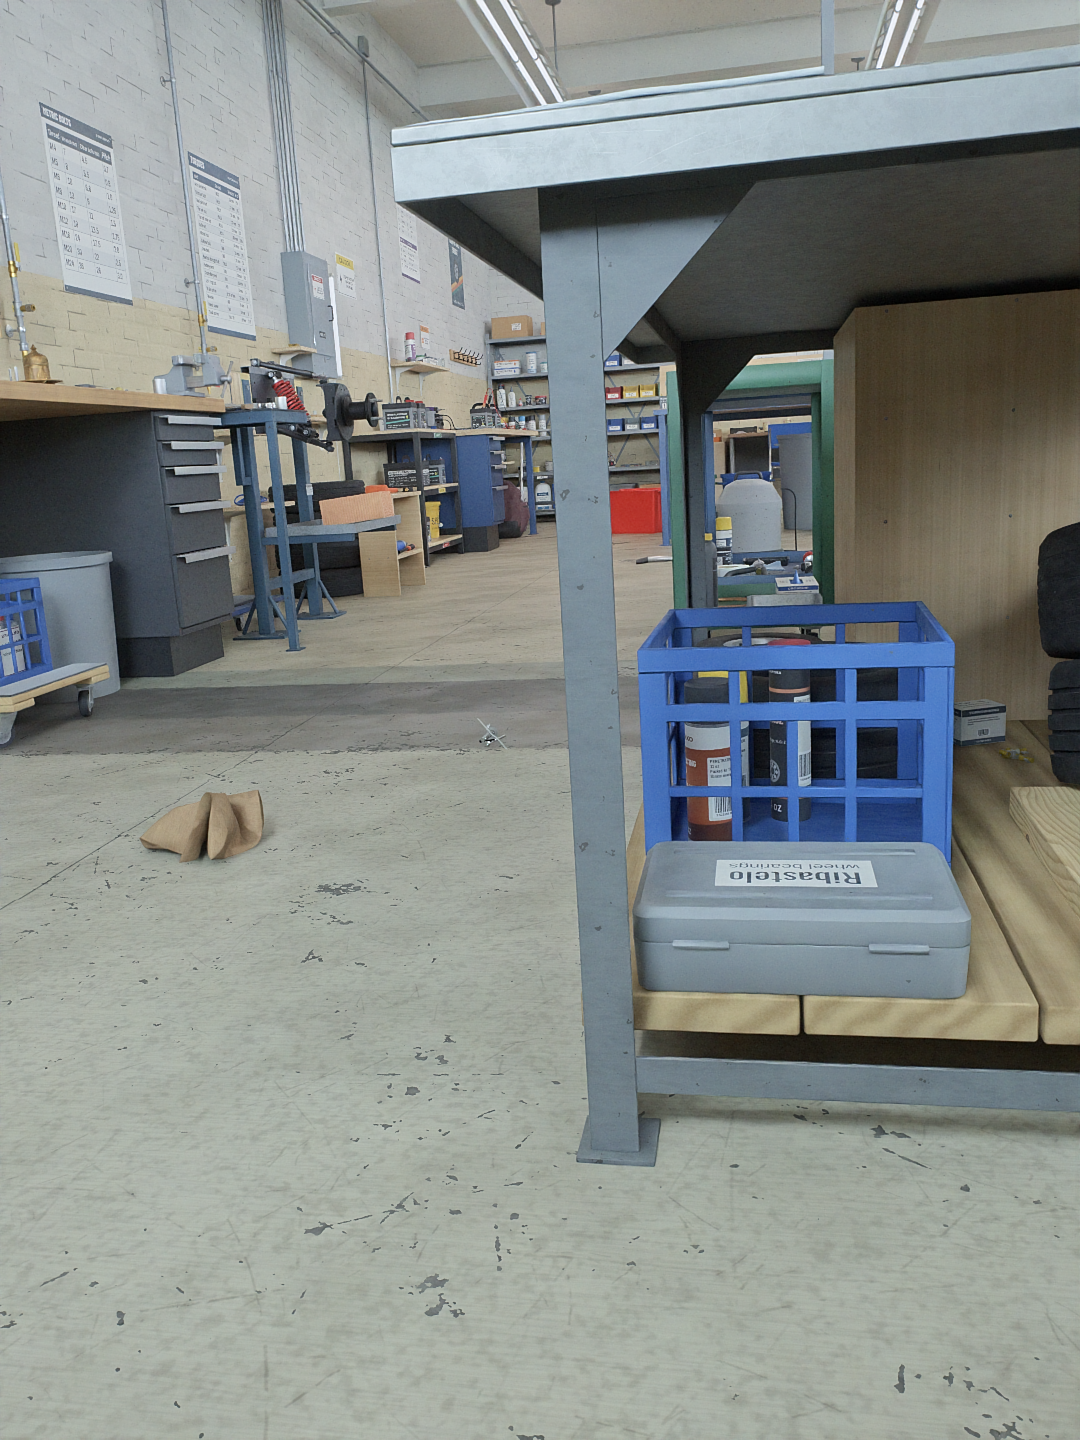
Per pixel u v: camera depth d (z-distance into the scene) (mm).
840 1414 770
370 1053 1285
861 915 1027
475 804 2196
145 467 3693
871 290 1862
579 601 956
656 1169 1045
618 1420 777
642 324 2148
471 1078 1220
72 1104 1218
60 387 3086
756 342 2504
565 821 2059
